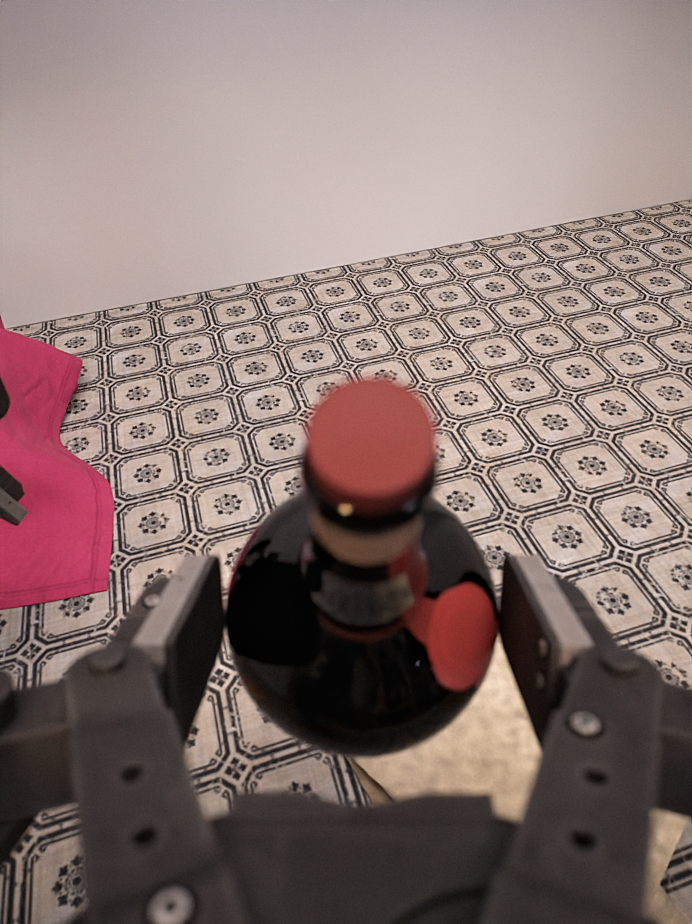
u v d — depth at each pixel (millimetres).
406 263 669
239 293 640
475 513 420
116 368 556
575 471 443
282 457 466
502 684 326
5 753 92
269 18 511
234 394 522
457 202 663
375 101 575
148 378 544
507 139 635
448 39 560
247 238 622
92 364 562
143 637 108
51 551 411
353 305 614
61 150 528
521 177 666
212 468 461
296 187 604
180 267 621
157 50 503
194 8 493
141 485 452
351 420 62
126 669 98
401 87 574
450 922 61
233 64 524
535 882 57
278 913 62
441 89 585
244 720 327
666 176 717
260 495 440
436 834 71
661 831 279
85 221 569
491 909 54
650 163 700
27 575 398
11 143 515
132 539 417
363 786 300
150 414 509
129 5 480
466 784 290
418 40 553
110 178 552
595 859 61
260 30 515
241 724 326
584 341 554
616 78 627
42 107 505
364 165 609
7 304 596
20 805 95
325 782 304
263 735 321
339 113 573
